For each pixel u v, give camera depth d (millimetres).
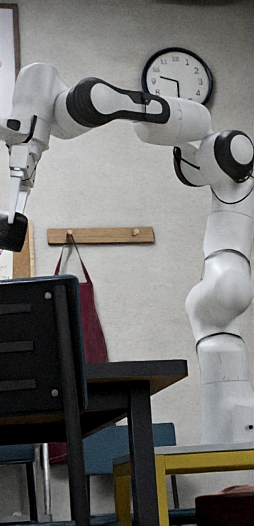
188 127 2338
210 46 5048
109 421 2205
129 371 1889
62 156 4773
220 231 2379
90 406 1934
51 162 4757
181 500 4517
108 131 4845
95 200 4755
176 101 2335
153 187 4824
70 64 4886
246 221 2393
